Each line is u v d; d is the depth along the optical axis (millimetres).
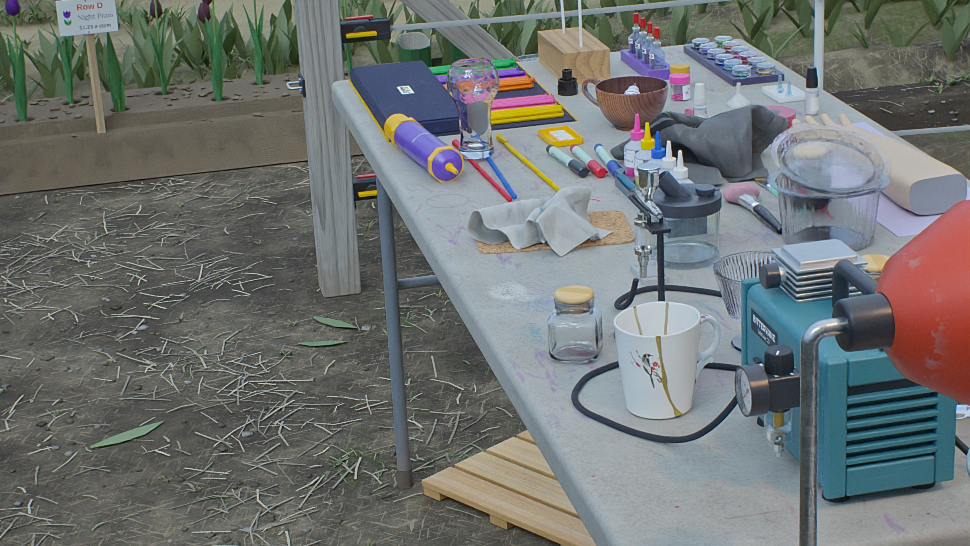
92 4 5228
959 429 1855
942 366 1310
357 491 3439
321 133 4246
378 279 4480
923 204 2442
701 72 3212
